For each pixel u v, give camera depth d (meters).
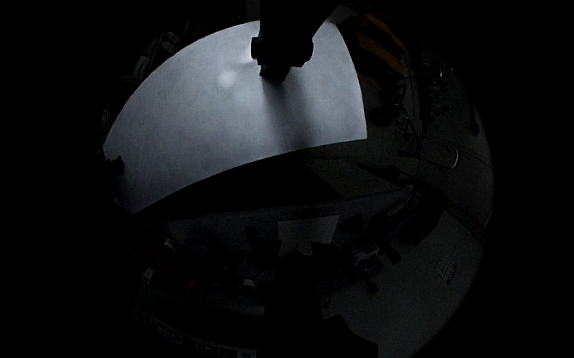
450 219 0.749
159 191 0.226
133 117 0.101
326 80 0.194
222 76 0.155
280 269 0.146
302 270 0.136
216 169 0.244
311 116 0.231
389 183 0.584
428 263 0.476
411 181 0.936
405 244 0.760
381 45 0.337
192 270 0.294
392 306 0.352
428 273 0.401
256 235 0.377
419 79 0.667
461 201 0.590
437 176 1.141
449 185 0.871
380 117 0.970
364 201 0.400
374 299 0.451
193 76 0.132
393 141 1.277
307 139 0.253
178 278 0.441
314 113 0.228
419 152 1.466
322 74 0.186
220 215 0.335
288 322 0.078
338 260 0.189
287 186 1.068
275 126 0.230
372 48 0.386
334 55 0.159
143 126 0.134
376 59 0.486
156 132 0.161
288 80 0.187
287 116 0.224
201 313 0.374
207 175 0.245
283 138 0.244
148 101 0.108
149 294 0.275
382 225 0.400
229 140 0.224
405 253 0.678
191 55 0.095
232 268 0.357
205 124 0.196
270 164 1.173
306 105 0.218
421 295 0.292
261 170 0.964
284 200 1.379
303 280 0.116
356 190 0.516
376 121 1.079
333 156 1.247
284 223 0.372
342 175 0.709
